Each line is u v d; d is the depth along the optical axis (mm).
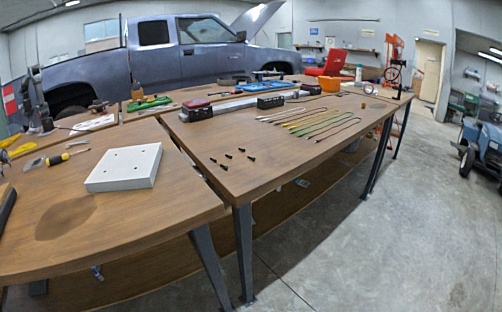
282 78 1934
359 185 1676
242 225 507
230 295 847
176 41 2443
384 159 2070
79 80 1763
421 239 974
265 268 1011
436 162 1878
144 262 798
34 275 144
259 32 8063
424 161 1937
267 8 3579
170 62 2476
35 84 644
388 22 3794
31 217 248
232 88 1525
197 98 1239
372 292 747
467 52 3759
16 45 2559
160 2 5354
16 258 138
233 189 415
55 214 283
